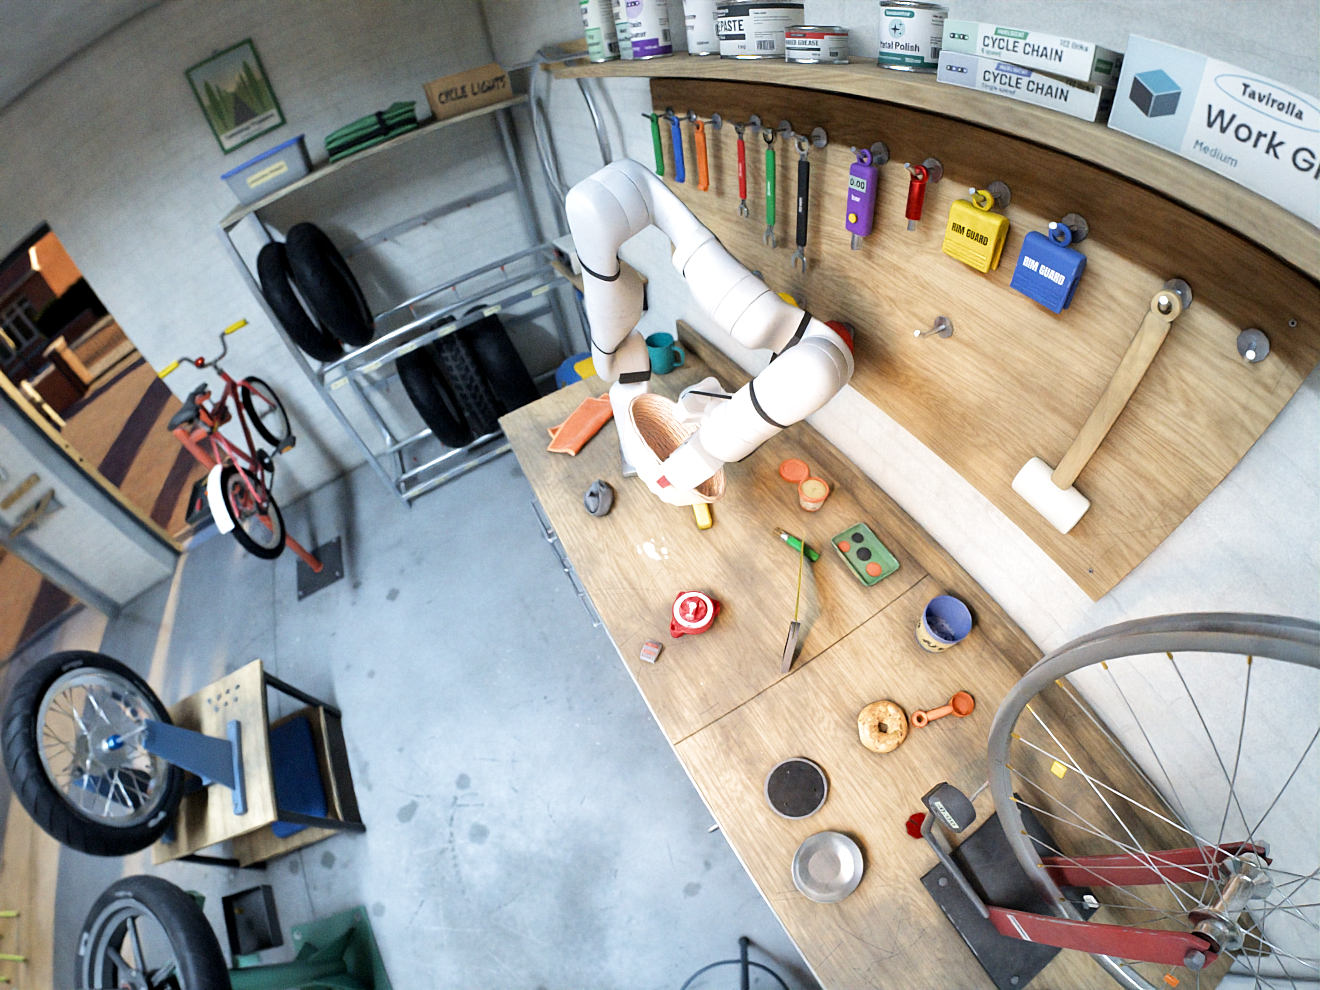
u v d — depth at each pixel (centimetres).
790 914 57.3
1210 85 12.9
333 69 138.1
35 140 83.6
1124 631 27.6
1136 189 28.9
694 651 87.2
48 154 90.6
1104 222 33.8
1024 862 45.0
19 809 139.1
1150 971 34.8
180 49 99.5
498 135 191.7
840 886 58.0
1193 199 15.6
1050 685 66.3
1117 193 30.9
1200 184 14.8
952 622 79.9
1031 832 55.3
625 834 140.3
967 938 48.2
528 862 137.0
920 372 69.7
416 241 208.6
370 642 197.5
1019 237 43.9
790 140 67.3
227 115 127.1
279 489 254.3
